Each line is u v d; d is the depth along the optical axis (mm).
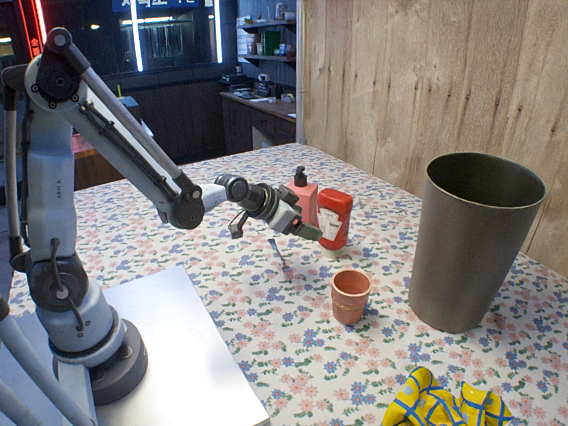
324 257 786
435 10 792
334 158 1390
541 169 680
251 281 712
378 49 1021
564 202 645
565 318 564
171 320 587
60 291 348
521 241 448
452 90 839
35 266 341
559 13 532
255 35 2803
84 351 401
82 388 361
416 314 609
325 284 702
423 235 522
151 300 632
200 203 465
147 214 973
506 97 708
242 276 726
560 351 495
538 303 612
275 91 2796
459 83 813
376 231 885
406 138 1039
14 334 204
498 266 459
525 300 625
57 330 369
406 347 548
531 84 640
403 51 939
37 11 2313
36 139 321
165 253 799
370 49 1051
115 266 749
